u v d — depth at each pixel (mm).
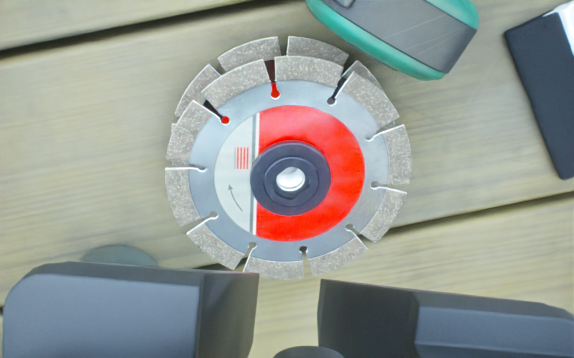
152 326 104
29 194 388
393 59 296
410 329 109
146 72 364
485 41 375
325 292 167
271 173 340
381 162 351
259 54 357
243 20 357
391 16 285
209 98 327
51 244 403
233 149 340
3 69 356
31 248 403
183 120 330
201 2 350
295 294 435
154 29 359
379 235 370
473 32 303
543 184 419
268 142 340
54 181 386
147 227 404
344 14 288
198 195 349
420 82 382
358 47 297
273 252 368
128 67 362
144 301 103
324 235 367
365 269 432
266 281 429
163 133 380
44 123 370
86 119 372
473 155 405
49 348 104
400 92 383
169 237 409
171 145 335
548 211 427
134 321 104
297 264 373
